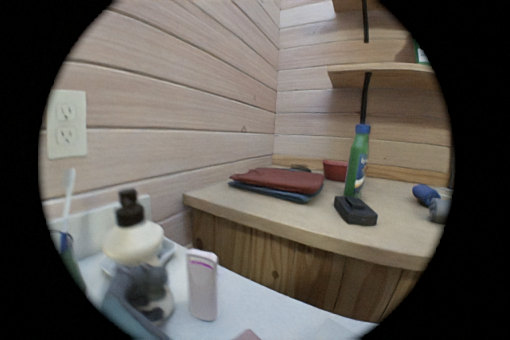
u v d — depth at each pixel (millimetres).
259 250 442
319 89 915
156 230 200
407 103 720
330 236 318
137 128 397
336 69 635
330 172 710
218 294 258
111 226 338
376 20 723
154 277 137
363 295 326
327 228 342
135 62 356
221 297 253
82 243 289
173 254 343
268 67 902
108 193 344
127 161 373
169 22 406
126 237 173
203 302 208
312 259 375
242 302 246
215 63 570
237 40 653
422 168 717
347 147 878
